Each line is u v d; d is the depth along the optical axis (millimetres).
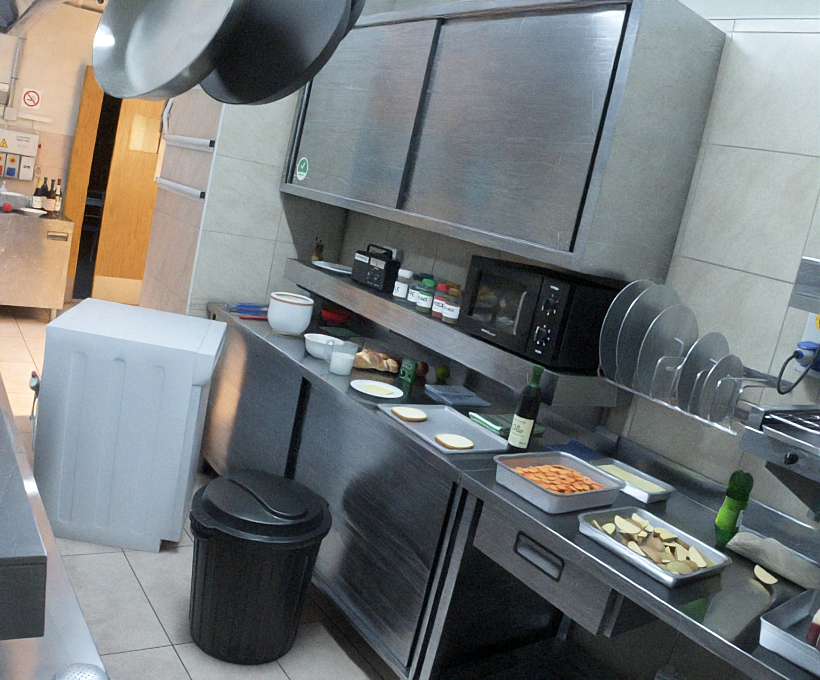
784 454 1502
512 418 2621
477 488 1941
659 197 2179
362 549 2434
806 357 1779
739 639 1360
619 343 2044
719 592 1559
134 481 2748
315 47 1565
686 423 2227
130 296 6992
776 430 1581
